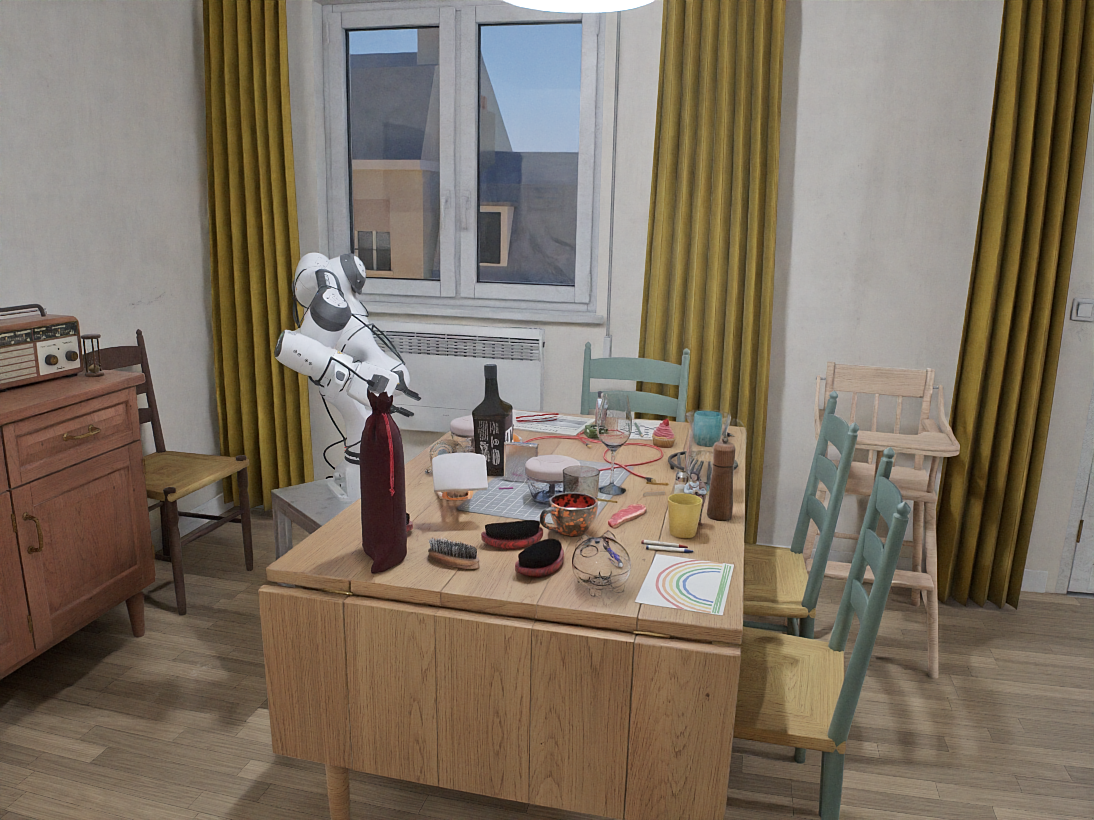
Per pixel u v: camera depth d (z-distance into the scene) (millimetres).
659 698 1335
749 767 2107
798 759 2123
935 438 2453
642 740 1360
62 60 2658
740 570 1524
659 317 3030
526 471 1830
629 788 1387
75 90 2727
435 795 1983
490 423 1986
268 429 3544
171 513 2718
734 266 2927
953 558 2973
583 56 3109
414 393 2058
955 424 2890
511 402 3342
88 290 2872
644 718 1349
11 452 2046
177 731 2188
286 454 3545
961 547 2972
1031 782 2040
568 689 1369
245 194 3271
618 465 2126
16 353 2234
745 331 2990
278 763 2078
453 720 1436
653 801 1383
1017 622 2879
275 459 3594
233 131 3254
